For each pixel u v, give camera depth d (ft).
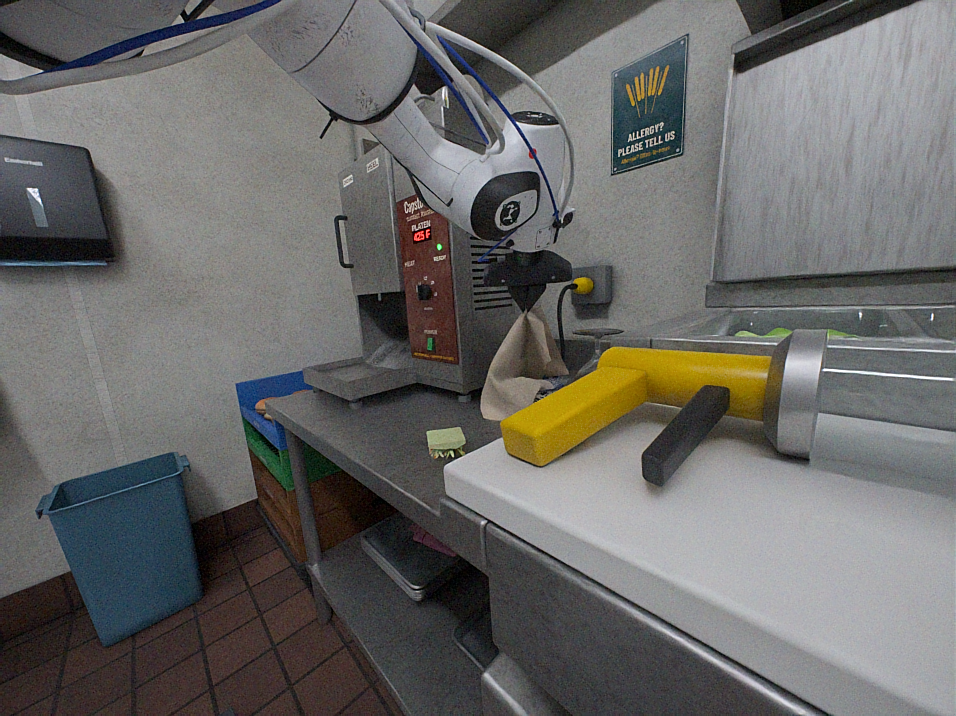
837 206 1.708
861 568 0.454
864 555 0.474
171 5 0.604
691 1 2.475
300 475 3.445
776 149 1.858
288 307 5.491
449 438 1.928
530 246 1.825
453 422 2.437
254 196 5.048
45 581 4.010
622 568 0.513
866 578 0.439
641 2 2.687
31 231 3.450
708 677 0.441
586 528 0.565
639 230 2.987
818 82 1.736
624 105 2.888
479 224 1.504
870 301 1.697
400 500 1.654
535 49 3.362
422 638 2.785
